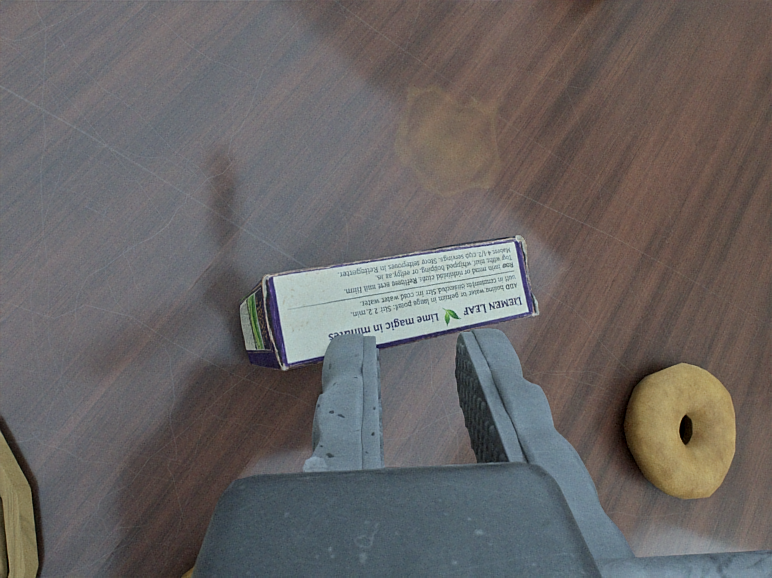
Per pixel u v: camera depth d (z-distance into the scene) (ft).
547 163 0.875
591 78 0.934
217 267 0.655
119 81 0.635
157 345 0.620
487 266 0.530
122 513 0.588
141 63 0.647
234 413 0.644
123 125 0.632
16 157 0.586
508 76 0.863
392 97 0.776
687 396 0.840
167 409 0.616
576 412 0.842
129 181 0.627
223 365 0.645
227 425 0.640
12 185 0.582
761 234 1.067
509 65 0.866
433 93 0.804
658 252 0.950
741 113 1.085
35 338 0.574
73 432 0.578
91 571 0.571
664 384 0.840
